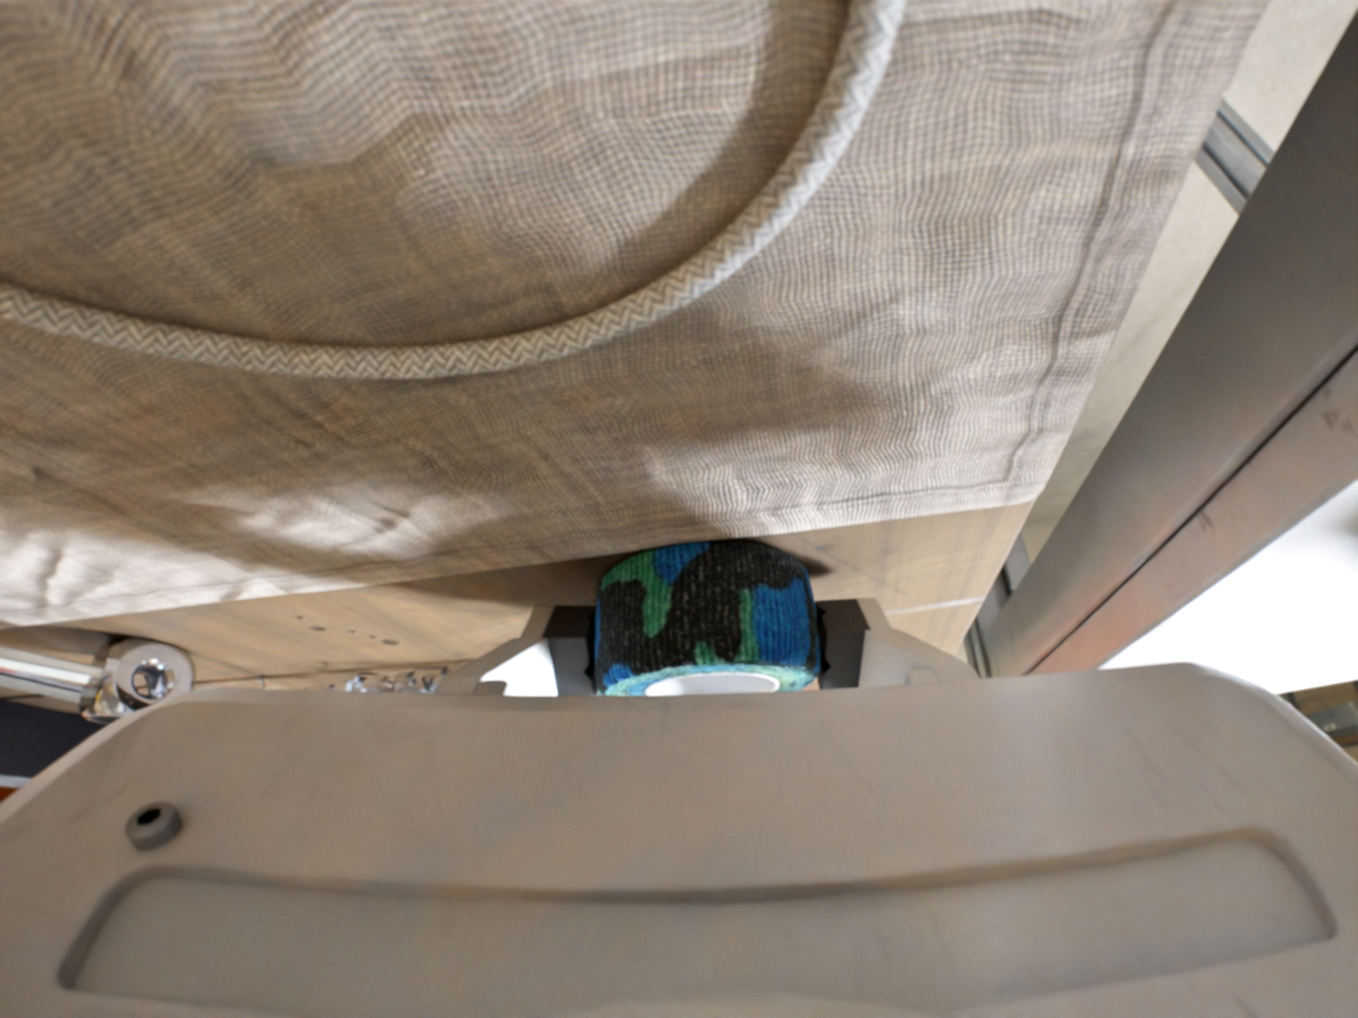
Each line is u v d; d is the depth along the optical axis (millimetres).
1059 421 95
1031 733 85
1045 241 63
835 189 57
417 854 66
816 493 111
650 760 83
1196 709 87
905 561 144
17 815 61
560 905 64
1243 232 95
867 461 103
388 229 57
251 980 53
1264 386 97
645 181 55
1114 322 75
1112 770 77
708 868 66
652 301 65
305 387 76
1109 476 163
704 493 109
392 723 88
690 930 61
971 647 348
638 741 86
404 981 54
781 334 76
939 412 92
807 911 63
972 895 64
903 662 122
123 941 55
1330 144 74
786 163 52
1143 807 71
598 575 140
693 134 51
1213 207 955
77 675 148
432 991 54
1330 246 78
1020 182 57
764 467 103
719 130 51
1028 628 249
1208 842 67
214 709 88
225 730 84
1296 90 762
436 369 71
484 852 67
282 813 70
